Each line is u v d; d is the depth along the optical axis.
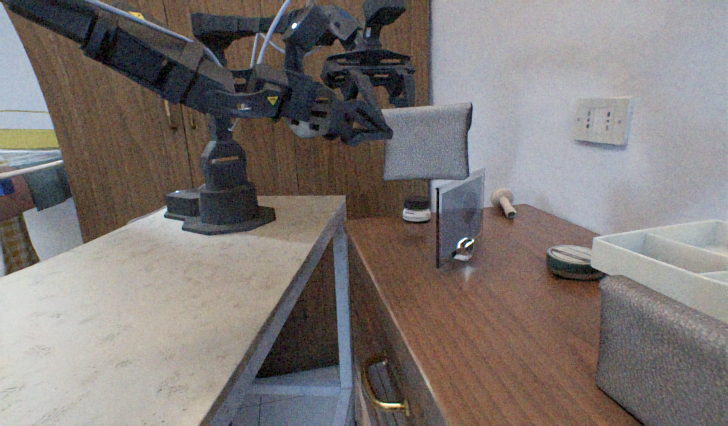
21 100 1.751
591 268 0.562
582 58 0.774
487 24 1.095
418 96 1.493
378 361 0.582
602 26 0.727
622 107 0.685
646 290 0.329
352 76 0.568
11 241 1.364
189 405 0.394
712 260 0.421
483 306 0.509
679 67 0.609
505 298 0.528
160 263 0.735
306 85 0.460
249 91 0.441
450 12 1.312
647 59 0.651
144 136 1.334
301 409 1.505
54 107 1.269
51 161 1.386
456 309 0.504
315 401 1.541
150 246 0.823
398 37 1.431
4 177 1.110
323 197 1.168
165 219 1.006
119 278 0.681
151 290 0.632
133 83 1.294
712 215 0.583
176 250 0.795
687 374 0.296
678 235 0.489
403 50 1.448
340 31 0.624
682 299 0.375
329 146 1.466
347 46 0.630
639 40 0.662
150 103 1.319
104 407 0.404
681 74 0.606
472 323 0.473
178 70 0.381
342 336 1.258
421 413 0.464
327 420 1.451
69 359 0.481
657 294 0.324
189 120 1.312
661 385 0.314
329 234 0.958
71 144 1.298
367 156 1.505
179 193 1.036
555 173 0.872
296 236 0.847
